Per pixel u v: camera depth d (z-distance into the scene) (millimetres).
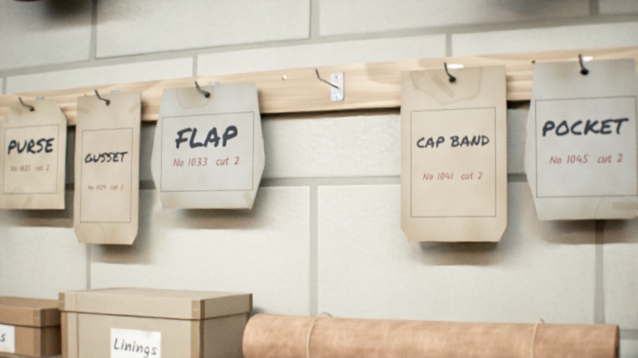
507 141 1367
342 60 1487
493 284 1365
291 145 1516
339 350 1277
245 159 1501
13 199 1708
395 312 1427
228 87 1524
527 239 1347
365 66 1449
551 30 1348
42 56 1755
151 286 1617
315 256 1490
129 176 1596
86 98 1648
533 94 1312
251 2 1563
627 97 1254
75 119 1686
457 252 1391
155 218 1621
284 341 1312
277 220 1521
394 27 1454
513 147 1363
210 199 1524
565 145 1287
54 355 1500
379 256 1443
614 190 1254
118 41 1677
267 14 1549
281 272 1512
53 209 1720
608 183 1258
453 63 1389
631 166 1246
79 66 1715
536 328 1194
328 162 1487
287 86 1505
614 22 1310
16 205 1704
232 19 1577
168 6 1634
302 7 1522
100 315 1416
